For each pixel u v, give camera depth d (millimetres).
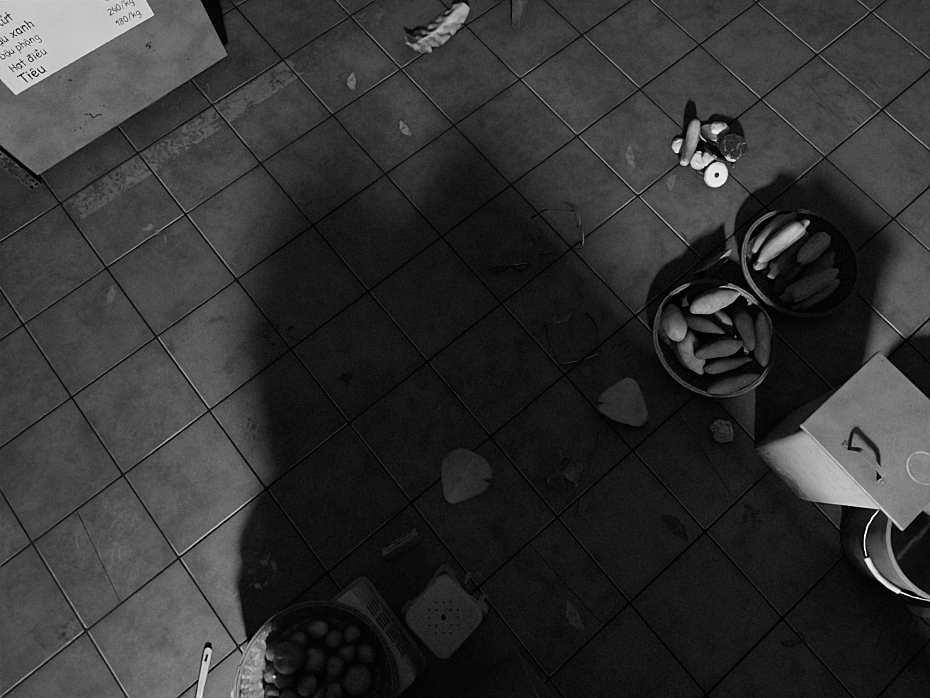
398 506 1780
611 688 1654
